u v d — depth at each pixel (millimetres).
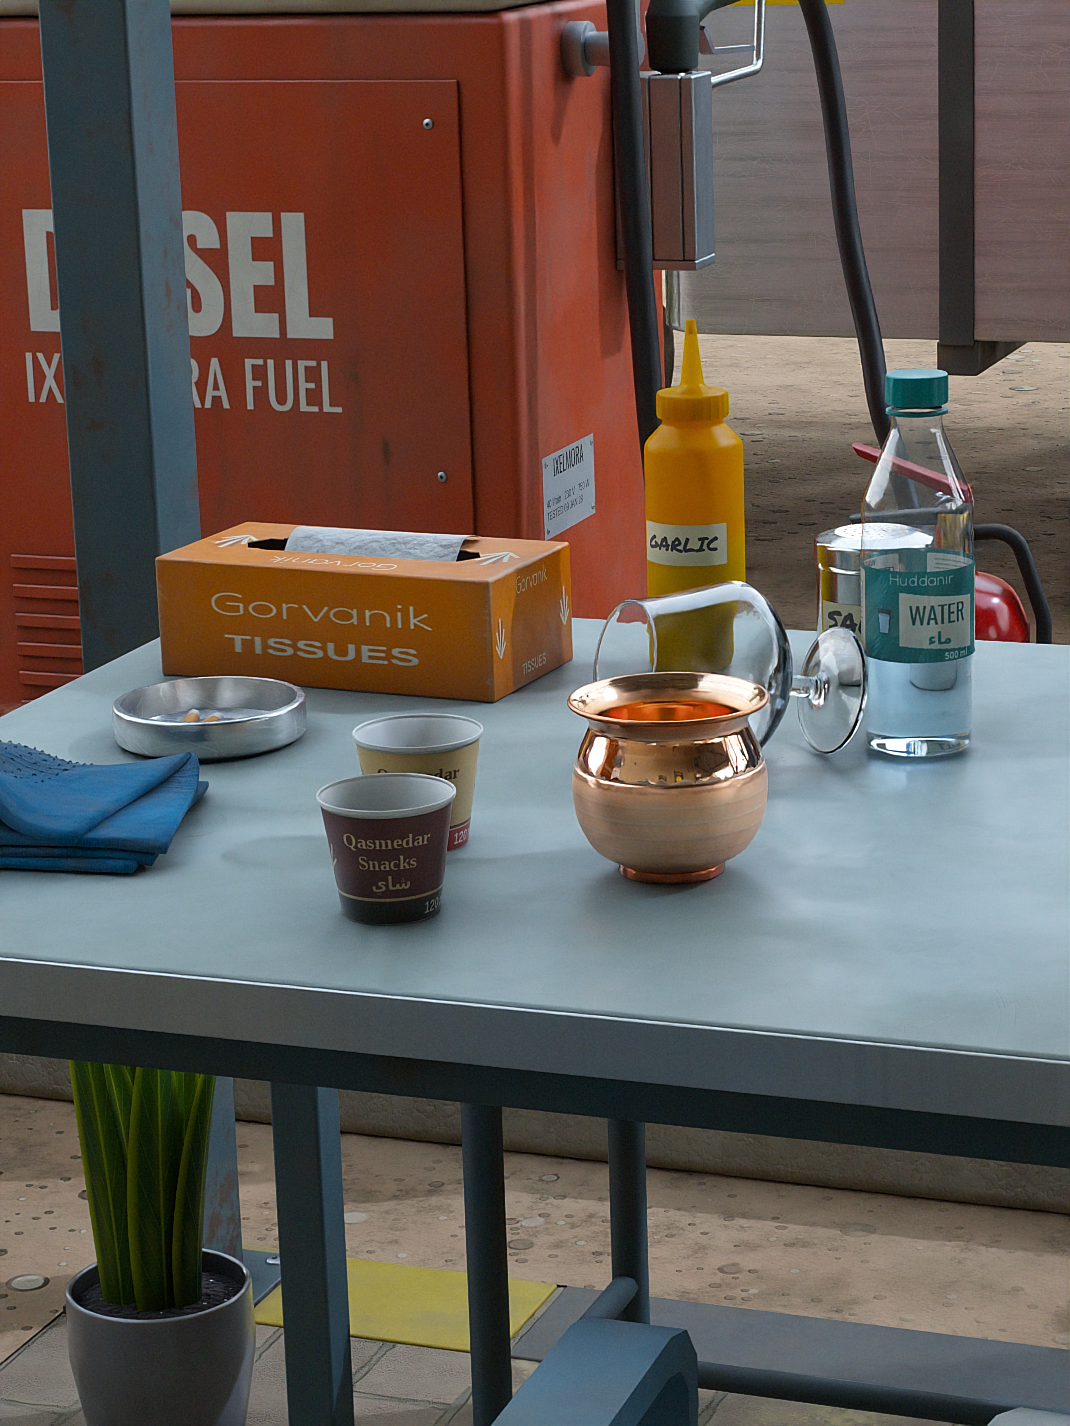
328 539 2202
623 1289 2833
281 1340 3015
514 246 3255
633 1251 2847
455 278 3275
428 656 2108
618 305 3521
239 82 3304
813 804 1869
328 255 3315
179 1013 1642
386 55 3248
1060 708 2044
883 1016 1546
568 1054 1573
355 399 3342
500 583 2091
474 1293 2558
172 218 2889
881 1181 3266
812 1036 1530
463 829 1810
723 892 1726
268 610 2148
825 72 3795
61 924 1712
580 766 1738
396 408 3329
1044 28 4835
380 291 3305
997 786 1891
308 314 3337
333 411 3353
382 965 1636
